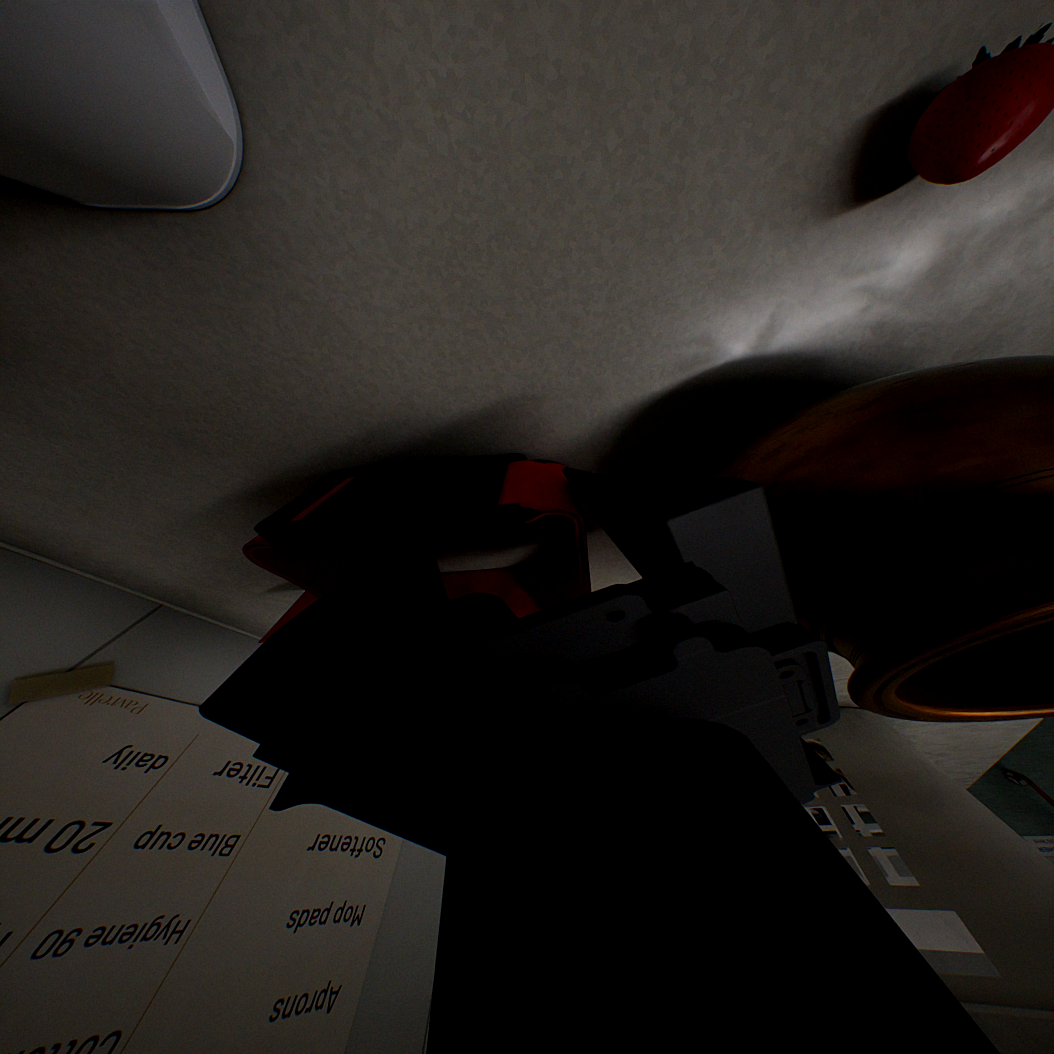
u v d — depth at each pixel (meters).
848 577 0.091
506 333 0.122
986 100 0.073
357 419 0.146
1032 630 0.118
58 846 0.165
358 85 0.083
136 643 0.224
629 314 0.118
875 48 0.080
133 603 0.233
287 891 0.219
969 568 0.073
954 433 0.076
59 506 0.180
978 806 0.312
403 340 0.124
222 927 0.191
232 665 0.259
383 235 0.103
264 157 0.092
